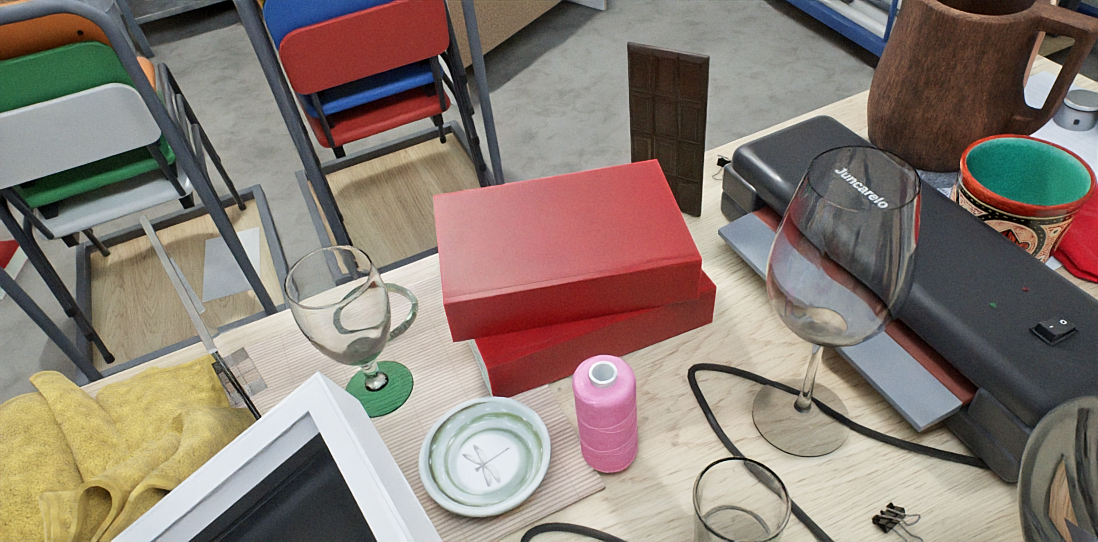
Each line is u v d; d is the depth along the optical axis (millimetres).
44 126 1304
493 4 2391
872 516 506
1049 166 617
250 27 1260
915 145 687
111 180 1488
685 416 574
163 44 3052
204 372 642
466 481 539
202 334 493
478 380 612
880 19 2340
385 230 1928
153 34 3124
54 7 1122
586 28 2814
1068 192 605
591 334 582
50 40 1233
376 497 415
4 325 1996
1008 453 492
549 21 2879
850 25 2362
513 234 598
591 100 2477
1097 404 379
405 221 1946
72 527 456
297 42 1391
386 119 1668
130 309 1814
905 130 684
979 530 493
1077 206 561
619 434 504
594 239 587
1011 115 659
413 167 2106
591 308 580
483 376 608
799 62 2509
